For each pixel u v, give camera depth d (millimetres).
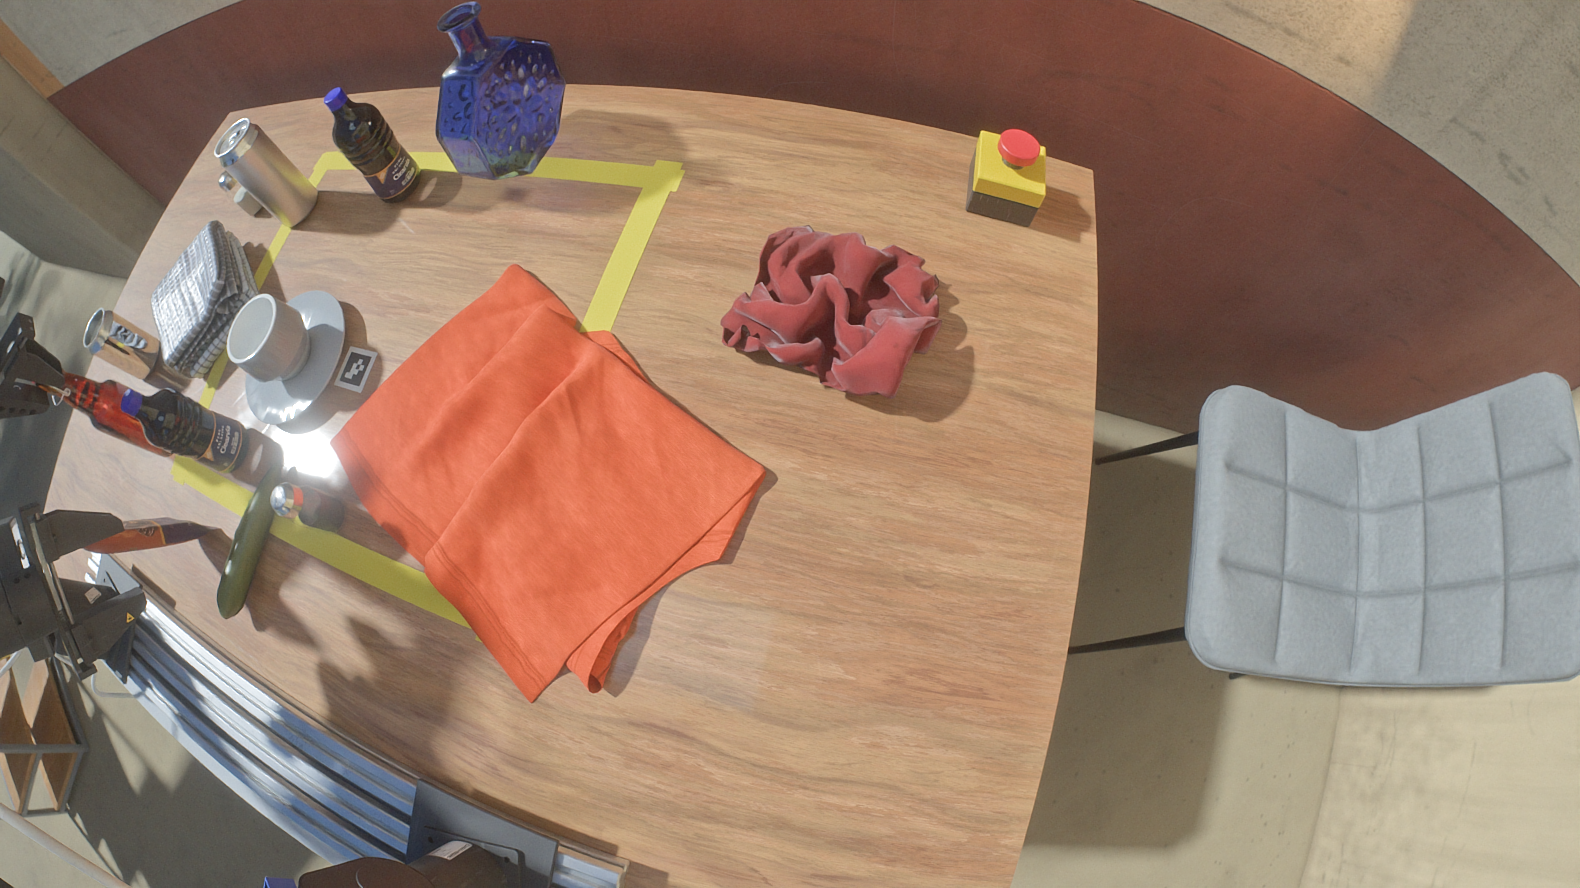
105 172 969
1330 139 446
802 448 489
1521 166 298
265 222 601
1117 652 1098
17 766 667
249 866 909
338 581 456
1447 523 543
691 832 397
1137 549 1163
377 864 255
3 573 197
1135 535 1172
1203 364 958
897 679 432
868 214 560
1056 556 457
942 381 505
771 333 510
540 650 436
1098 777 1017
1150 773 1010
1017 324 522
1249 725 1022
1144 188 643
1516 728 473
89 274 1576
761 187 572
